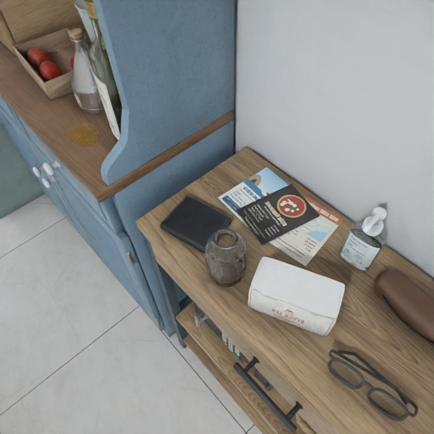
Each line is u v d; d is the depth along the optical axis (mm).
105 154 767
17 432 1247
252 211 769
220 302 655
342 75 592
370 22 511
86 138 796
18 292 1549
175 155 795
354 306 645
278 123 775
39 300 1526
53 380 1342
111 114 686
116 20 529
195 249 721
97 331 1444
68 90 885
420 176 589
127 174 733
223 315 651
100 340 1423
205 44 670
